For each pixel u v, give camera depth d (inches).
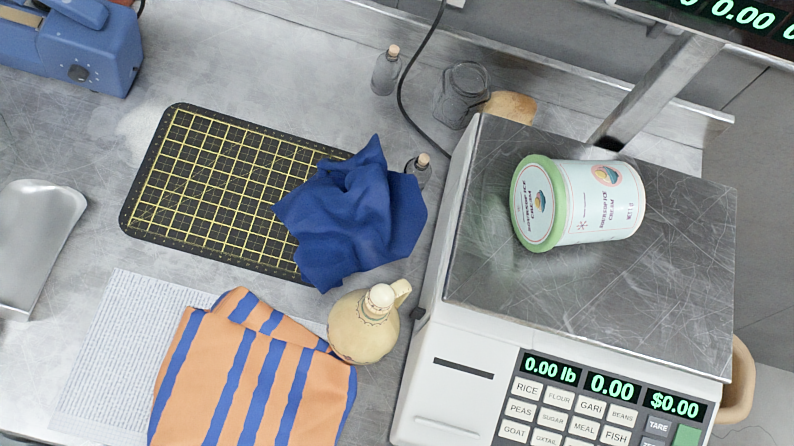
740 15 30.98
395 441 37.65
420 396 36.63
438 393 36.69
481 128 40.12
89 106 42.86
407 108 47.09
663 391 37.51
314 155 44.36
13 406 36.04
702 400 37.68
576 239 35.67
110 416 36.71
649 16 32.20
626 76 47.70
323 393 38.63
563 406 37.03
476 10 45.39
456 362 36.67
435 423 36.32
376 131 45.98
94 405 36.76
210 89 44.83
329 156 44.53
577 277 37.73
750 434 81.58
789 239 60.62
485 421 36.95
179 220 41.15
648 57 45.78
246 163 43.28
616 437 37.30
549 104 49.40
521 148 40.12
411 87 47.77
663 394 37.50
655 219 40.02
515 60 46.40
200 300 39.76
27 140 41.35
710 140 49.24
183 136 43.16
